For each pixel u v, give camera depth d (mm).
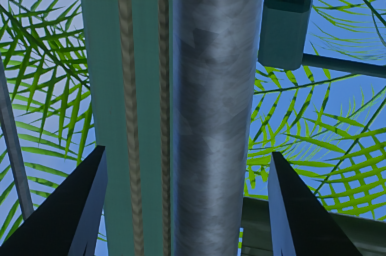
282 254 173
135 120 474
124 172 876
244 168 543
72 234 161
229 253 602
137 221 545
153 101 786
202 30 437
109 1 705
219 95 471
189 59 457
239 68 460
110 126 825
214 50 445
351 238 928
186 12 434
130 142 487
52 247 158
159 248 969
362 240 927
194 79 466
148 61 748
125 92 456
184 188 545
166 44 530
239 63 457
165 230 682
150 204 909
